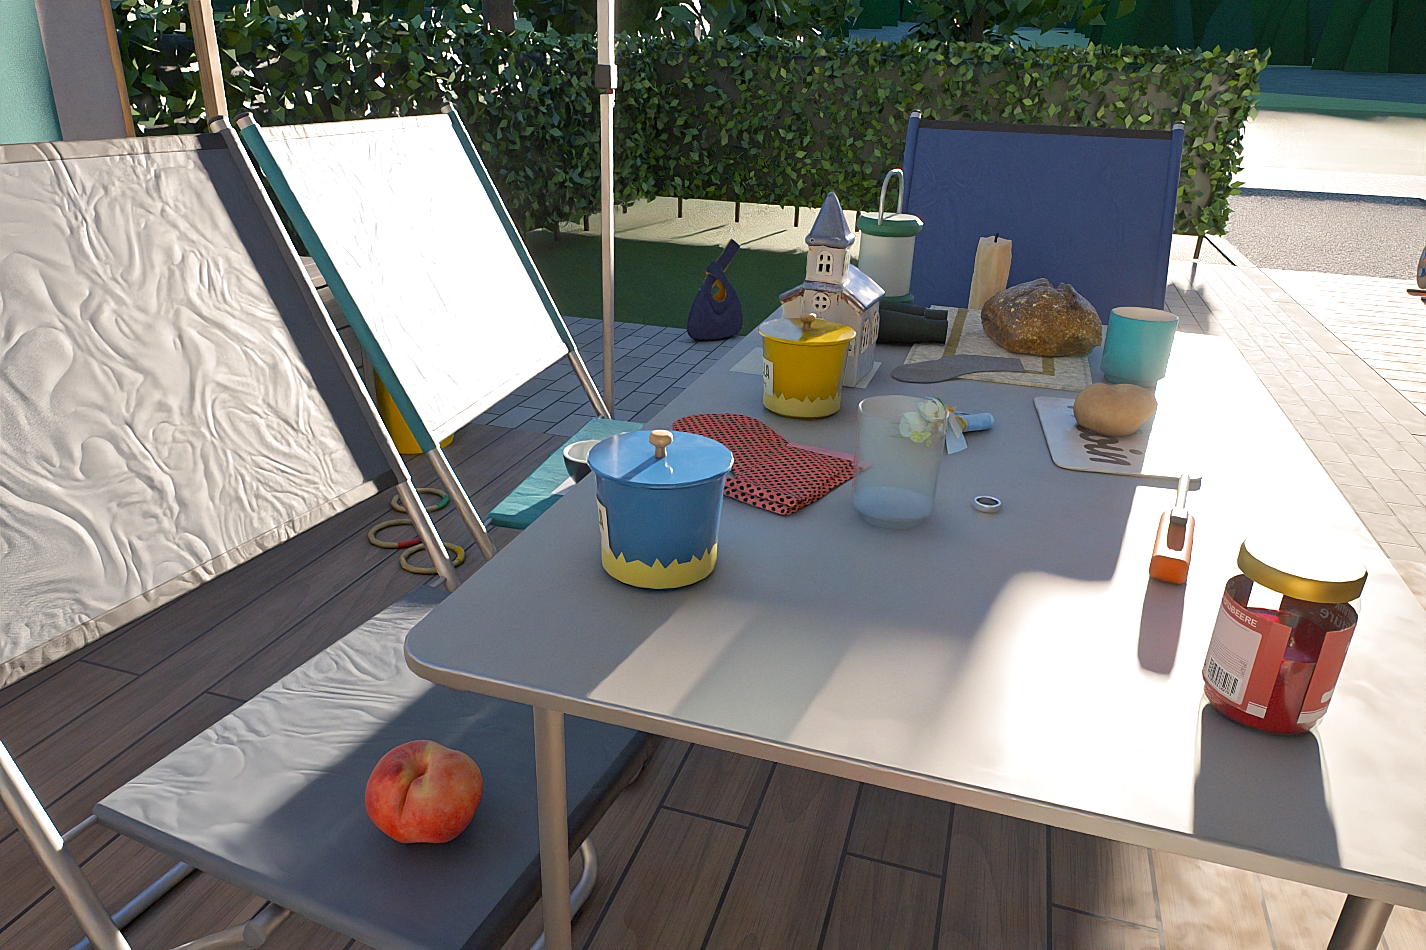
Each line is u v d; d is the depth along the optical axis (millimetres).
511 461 2777
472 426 3030
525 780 908
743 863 1404
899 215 1491
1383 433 3254
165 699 1712
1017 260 2050
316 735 958
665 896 1344
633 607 701
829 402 1085
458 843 833
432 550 1265
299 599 2040
